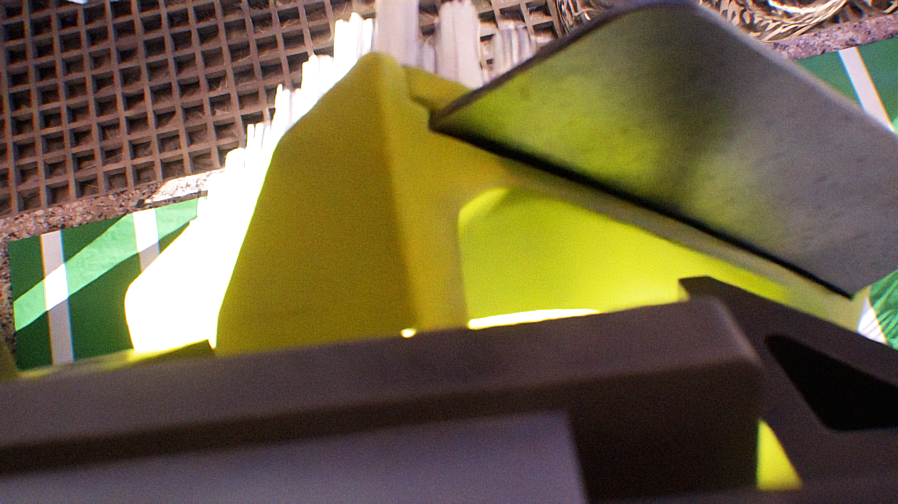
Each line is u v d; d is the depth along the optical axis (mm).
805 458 70
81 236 406
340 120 84
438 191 81
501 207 90
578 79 77
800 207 101
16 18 576
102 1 579
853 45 432
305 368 50
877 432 72
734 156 90
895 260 116
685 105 81
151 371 53
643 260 104
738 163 91
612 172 91
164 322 123
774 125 85
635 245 100
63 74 562
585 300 113
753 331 90
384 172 79
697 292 100
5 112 553
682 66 76
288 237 94
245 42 569
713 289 100
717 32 72
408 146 79
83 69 576
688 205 99
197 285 113
